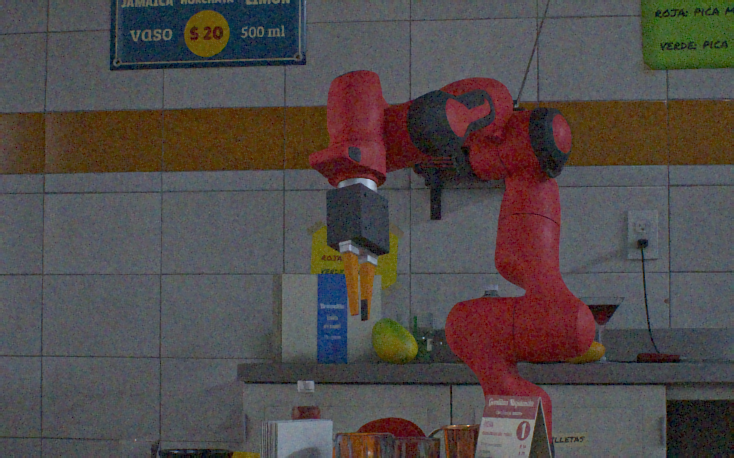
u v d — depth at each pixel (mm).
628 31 4146
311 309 3934
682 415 4060
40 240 4349
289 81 4272
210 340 4262
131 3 4347
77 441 4300
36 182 4361
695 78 4113
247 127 4281
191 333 4271
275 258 4248
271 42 4283
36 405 4323
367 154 2595
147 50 4333
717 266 4076
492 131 2938
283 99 4271
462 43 4209
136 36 4340
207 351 4261
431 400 3753
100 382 4300
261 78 4283
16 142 4377
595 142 4141
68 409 4309
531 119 2989
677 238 4095
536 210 3017
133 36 4341
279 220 4253
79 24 4370
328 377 3783
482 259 4167
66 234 4339
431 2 4228
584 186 4141
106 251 4319
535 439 2295
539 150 2980
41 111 4371
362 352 3964
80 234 4333
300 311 3927
